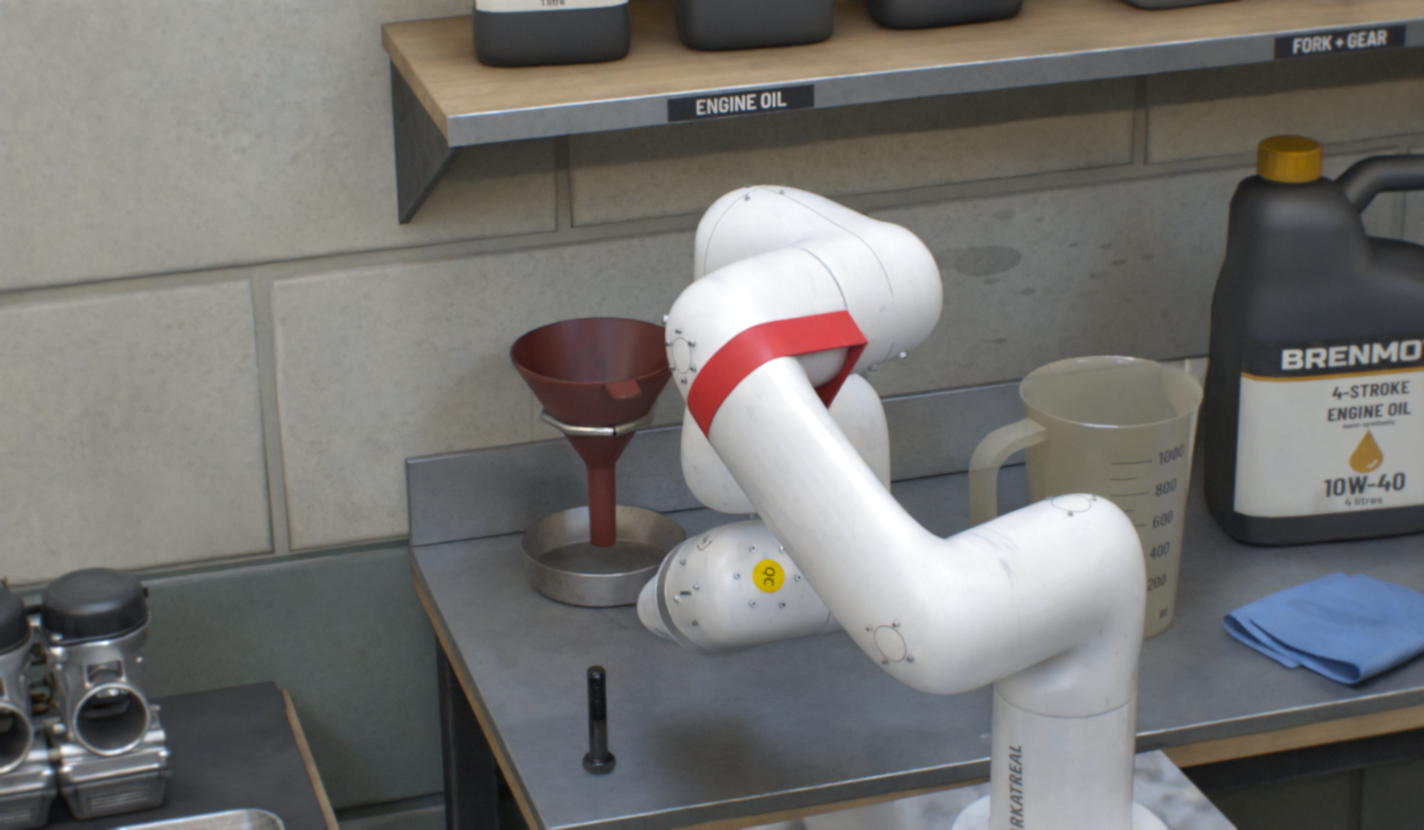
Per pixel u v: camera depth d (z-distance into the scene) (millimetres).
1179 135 2507
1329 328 2349
